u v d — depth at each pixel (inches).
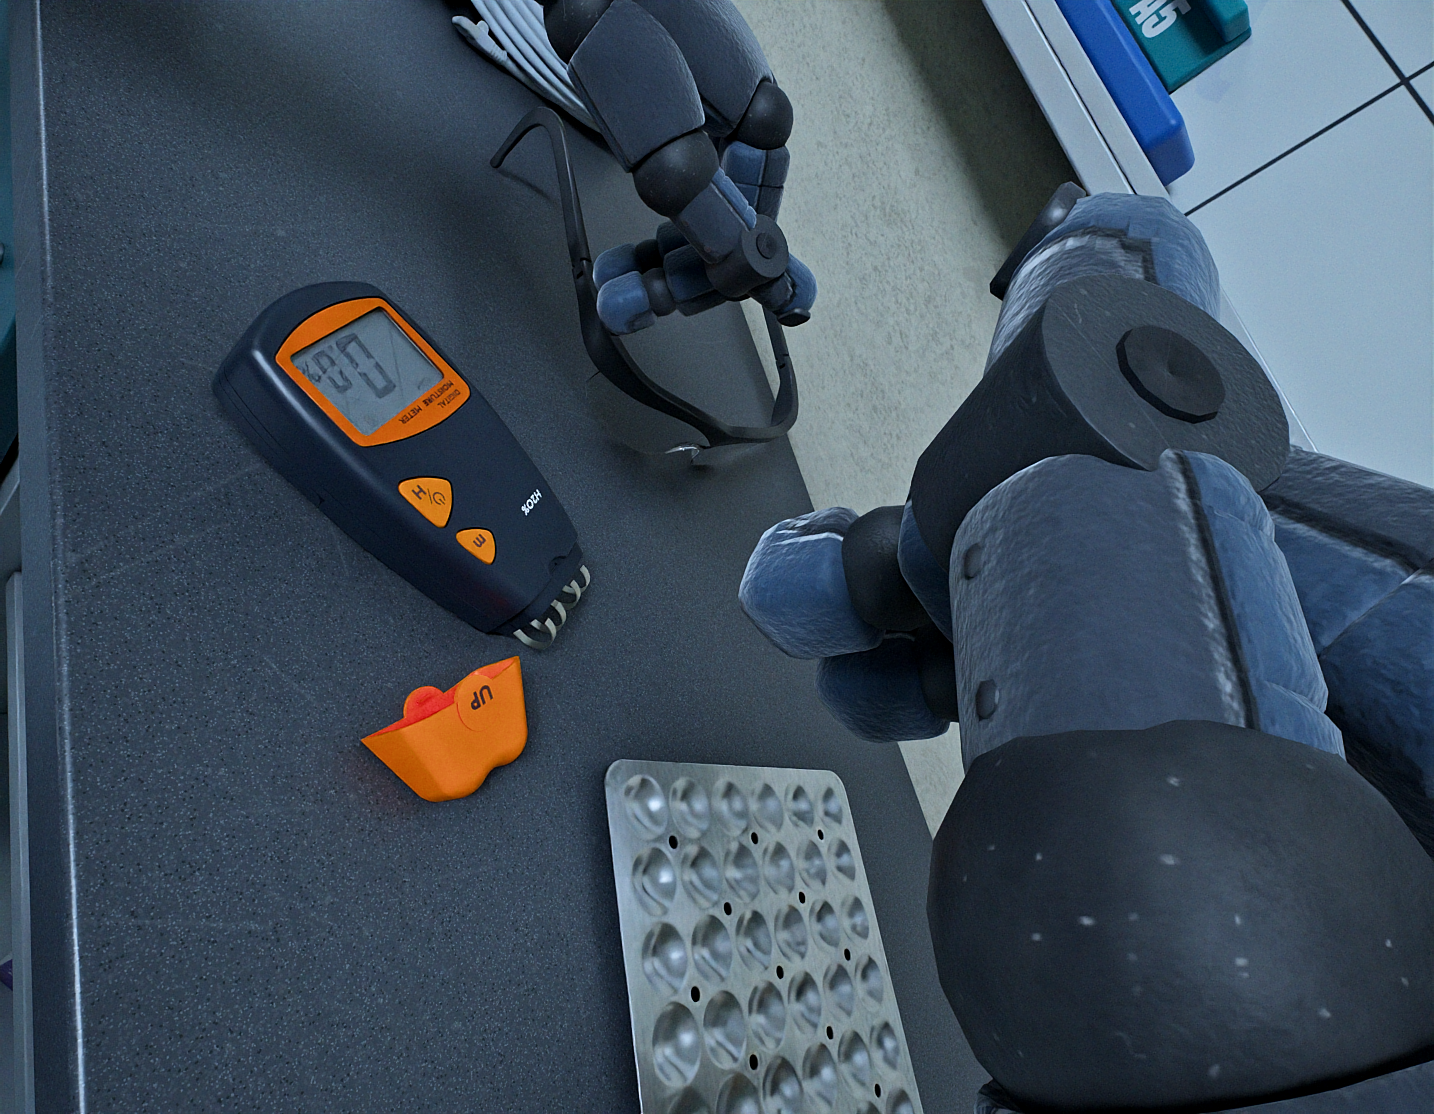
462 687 9.35
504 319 14.51
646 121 7.77
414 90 15.34
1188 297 2.15
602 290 9.92
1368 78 14.17
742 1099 11.05
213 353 9.85
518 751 10.00
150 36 11.13
